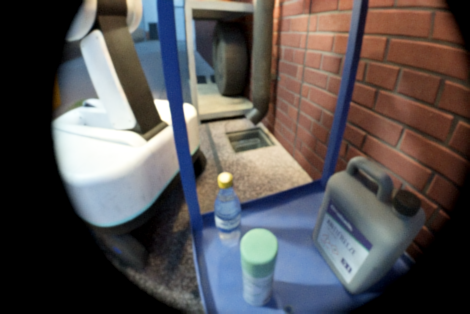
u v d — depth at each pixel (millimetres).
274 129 1269
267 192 835
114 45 441
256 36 1012
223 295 355
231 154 1091
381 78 525
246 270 284
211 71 3483
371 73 554
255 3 951
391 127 513
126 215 406
